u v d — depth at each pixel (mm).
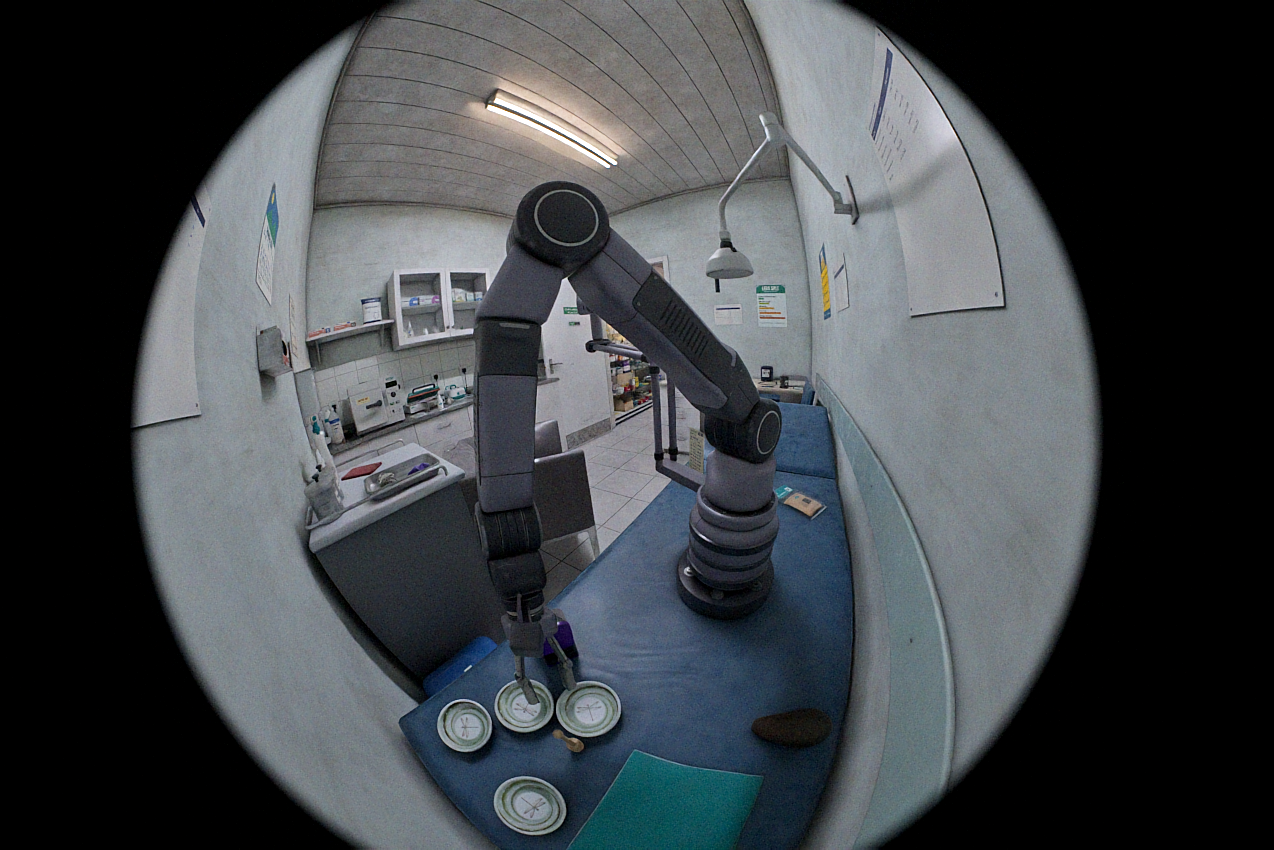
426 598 576
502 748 202
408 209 1474
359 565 425
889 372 410
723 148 1352
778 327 2265
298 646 118
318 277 1031
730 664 327
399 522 528
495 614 781
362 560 434
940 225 106
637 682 325
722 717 241
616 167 1738
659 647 386
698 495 452
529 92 700
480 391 195
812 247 1372
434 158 1037
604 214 186
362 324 1484
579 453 1248
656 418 595
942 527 170
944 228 101
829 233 787
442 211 1756
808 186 918
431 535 604
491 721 233
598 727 246
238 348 150
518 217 159
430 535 601
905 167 111
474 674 324
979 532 95
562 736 183
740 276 668
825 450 925
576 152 1453
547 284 194
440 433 1798
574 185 167
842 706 184
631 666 355
